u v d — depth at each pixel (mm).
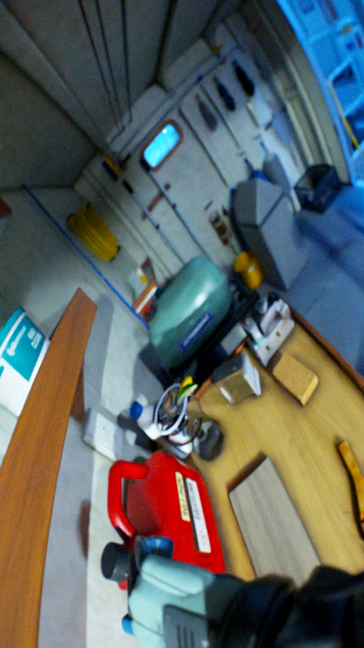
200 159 1960
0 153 573
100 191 1882
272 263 1789
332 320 1381
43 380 262
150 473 466
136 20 648
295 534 305
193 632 81
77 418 540
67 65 564
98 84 891
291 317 553
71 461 452
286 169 2100
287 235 1680
